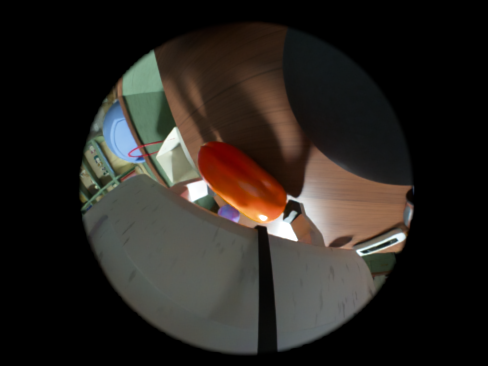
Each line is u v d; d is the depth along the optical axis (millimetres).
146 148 214
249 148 71
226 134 70
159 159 245
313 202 77
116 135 146
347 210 62
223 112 57
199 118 67
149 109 174
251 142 67
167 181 314
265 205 54
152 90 143
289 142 55
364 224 57
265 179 55
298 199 83
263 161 74
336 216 73
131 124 134
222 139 75
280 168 71
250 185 50
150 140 221
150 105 170
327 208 73
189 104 59
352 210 58
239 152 51
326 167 52
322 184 62
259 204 54
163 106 219
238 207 58
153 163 250
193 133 82
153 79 101
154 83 119
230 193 51
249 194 51
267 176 57
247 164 51
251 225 170
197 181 66
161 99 197
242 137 67
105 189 425
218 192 54
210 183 50
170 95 55
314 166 57
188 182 62
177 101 59
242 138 67
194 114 65
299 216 65
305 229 57
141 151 194
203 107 58
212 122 66
